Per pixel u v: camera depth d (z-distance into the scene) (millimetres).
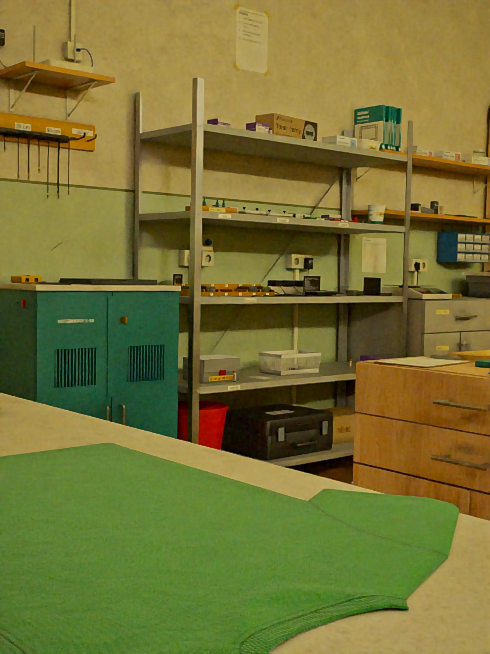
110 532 890
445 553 848
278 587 741
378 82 5020
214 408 4102
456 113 5515
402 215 4897
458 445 2086
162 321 3440
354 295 4400
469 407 2007
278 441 4087
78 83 3623
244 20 4344
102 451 1283
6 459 1215
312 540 877
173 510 976
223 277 4364
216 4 4225
